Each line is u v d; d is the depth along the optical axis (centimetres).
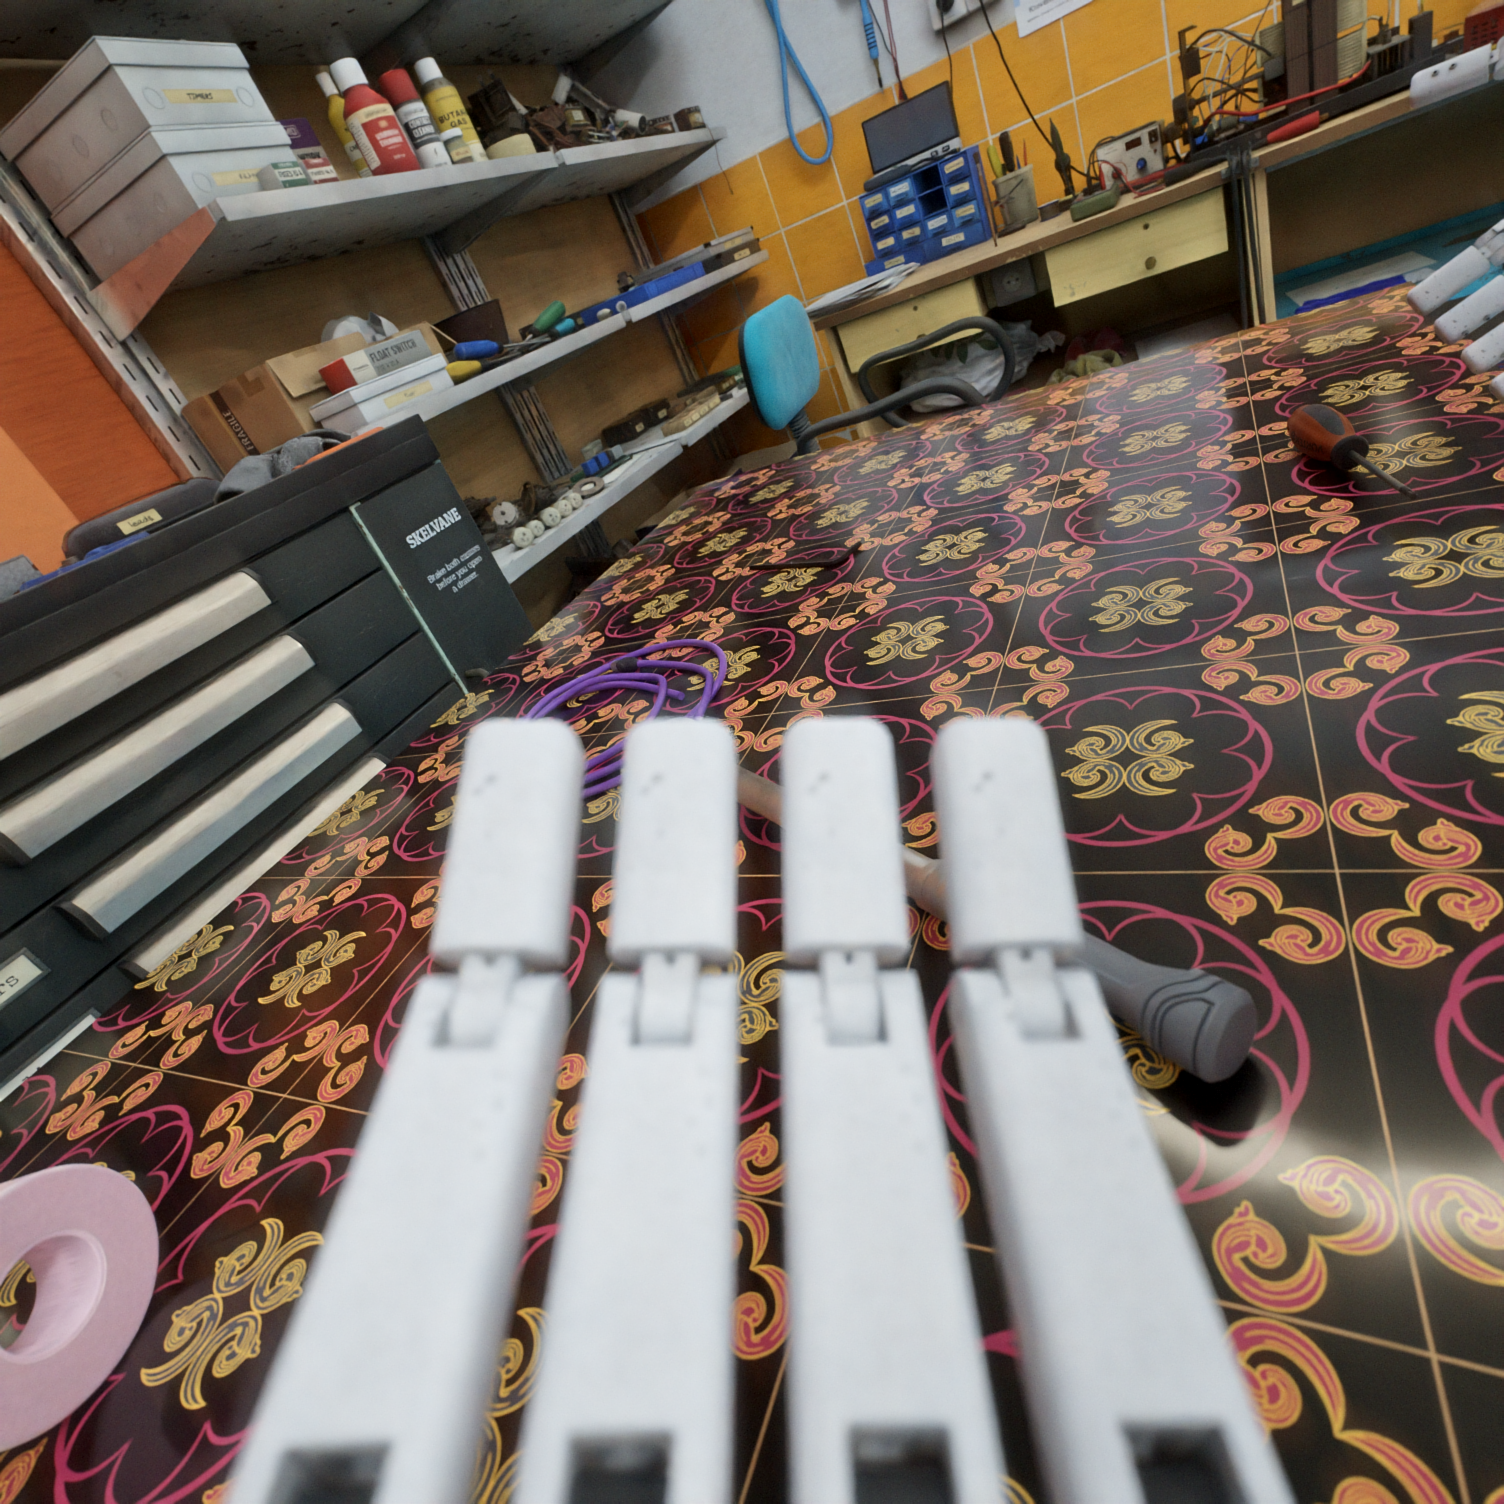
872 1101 8.1
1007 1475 16.9
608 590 81.7
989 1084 8.4
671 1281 6.8
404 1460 6.0
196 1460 23.6
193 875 75.7
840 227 239.7
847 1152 7.7
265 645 82.6
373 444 94.5
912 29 208.7
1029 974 9.4
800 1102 8.1
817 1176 7.5
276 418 132.6
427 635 99.2
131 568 73.2
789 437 282.9
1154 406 68.0
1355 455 44.6
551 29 202.3
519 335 210.4
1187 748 32.7
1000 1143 7.9
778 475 95.6
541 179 175.8
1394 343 60.2
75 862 68.5
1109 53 197.1
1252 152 159.3
